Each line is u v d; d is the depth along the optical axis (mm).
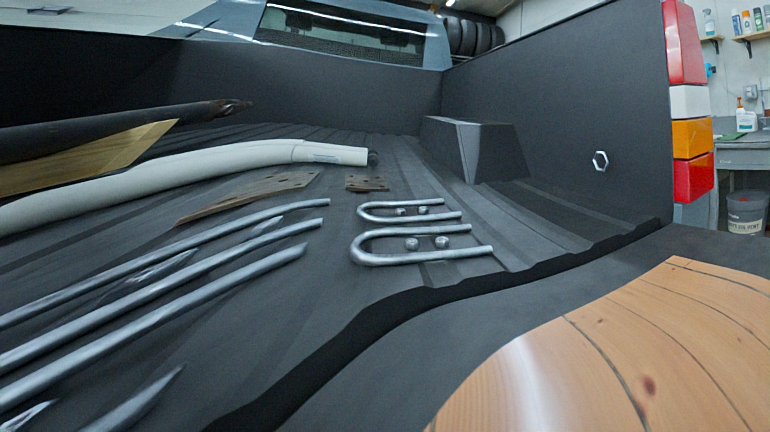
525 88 1017
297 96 1353
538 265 326
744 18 1992
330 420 146
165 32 1146
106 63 998
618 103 655
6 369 230
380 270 240
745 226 1325
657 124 559
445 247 336
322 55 1537
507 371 150
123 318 241
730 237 349
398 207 465
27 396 207
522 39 1100
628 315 202
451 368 154
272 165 544
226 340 196
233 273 235
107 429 171
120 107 1037
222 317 212
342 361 185
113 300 261
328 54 1624
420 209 456
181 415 170
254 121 1179
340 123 1522
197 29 1184
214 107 821
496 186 732
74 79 969
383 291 211
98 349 213
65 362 211
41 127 604
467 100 1528
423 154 1134
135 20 2704
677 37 566
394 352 164
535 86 963
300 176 470
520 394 141
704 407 139
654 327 183
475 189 706
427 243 348
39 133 597
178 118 713
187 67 1109
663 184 517
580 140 735
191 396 176
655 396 140
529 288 256
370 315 196
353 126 1580
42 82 936
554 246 381
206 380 180
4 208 437
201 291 227
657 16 609
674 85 573
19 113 937
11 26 869
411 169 821
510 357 158
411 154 1128
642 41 631
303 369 176
